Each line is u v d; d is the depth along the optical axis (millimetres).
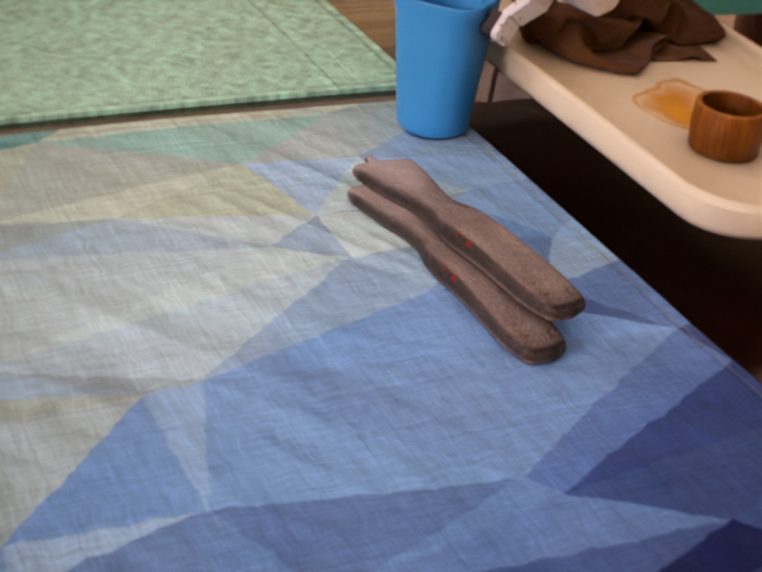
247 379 752
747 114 936
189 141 986
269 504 668
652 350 816
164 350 767
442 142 1024
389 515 670
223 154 974
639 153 889
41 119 994
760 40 3244
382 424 730
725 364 810
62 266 830
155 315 796
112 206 897
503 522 674
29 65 1065
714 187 883
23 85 1033
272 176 953
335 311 818
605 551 662
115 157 955
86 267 832
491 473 705
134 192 916
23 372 737
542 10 979
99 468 677
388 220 901
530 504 687
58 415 709
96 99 1024
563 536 669
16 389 724
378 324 810
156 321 791
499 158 1011
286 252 869
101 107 1013
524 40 1066
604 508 690
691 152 924
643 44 1059
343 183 955
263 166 965
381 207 908
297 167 968
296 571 631
